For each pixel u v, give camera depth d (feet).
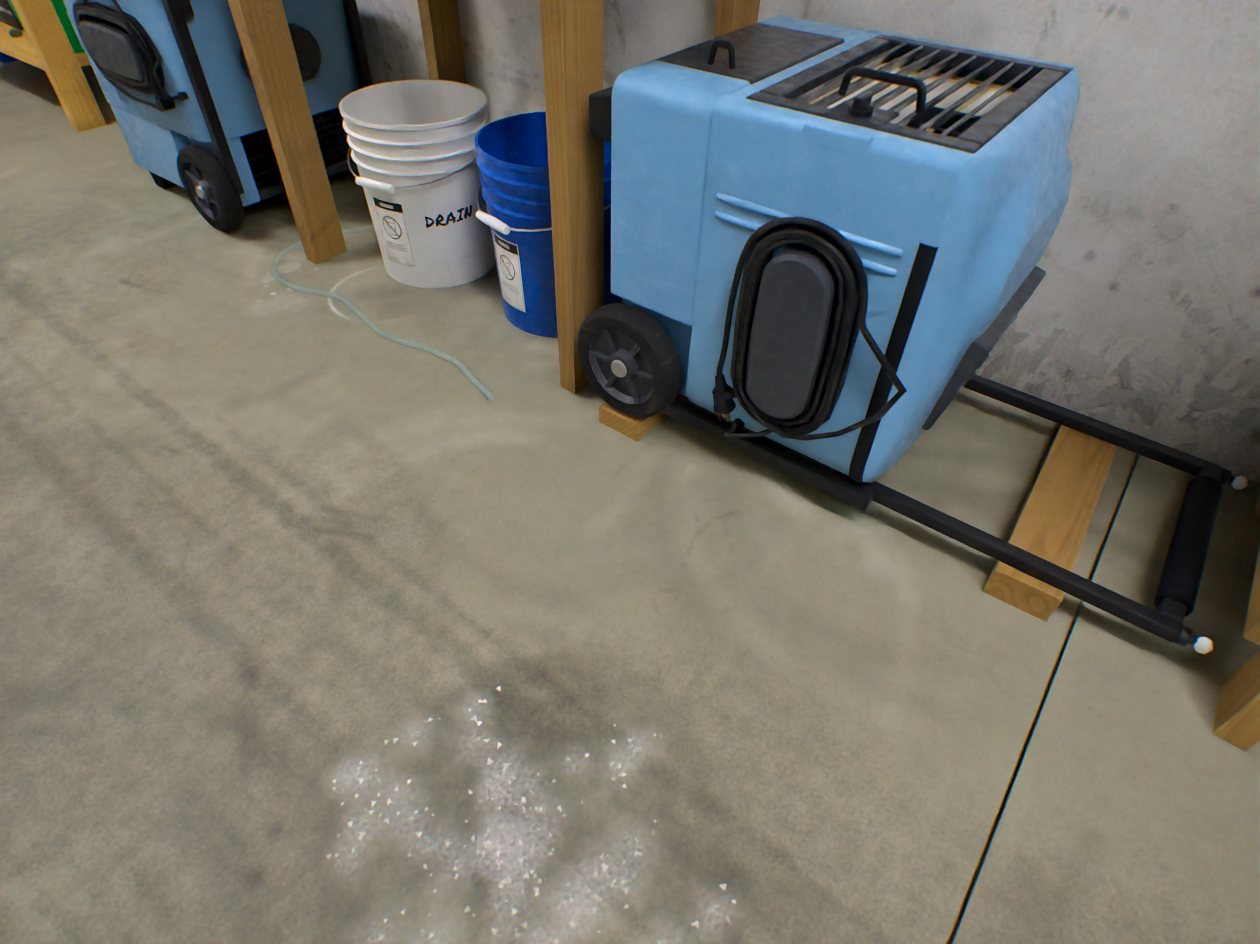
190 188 5.967
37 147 7.320
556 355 4.848
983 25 3.712
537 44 5.453
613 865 2.584
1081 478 3.819
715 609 3.387
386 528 3.716
